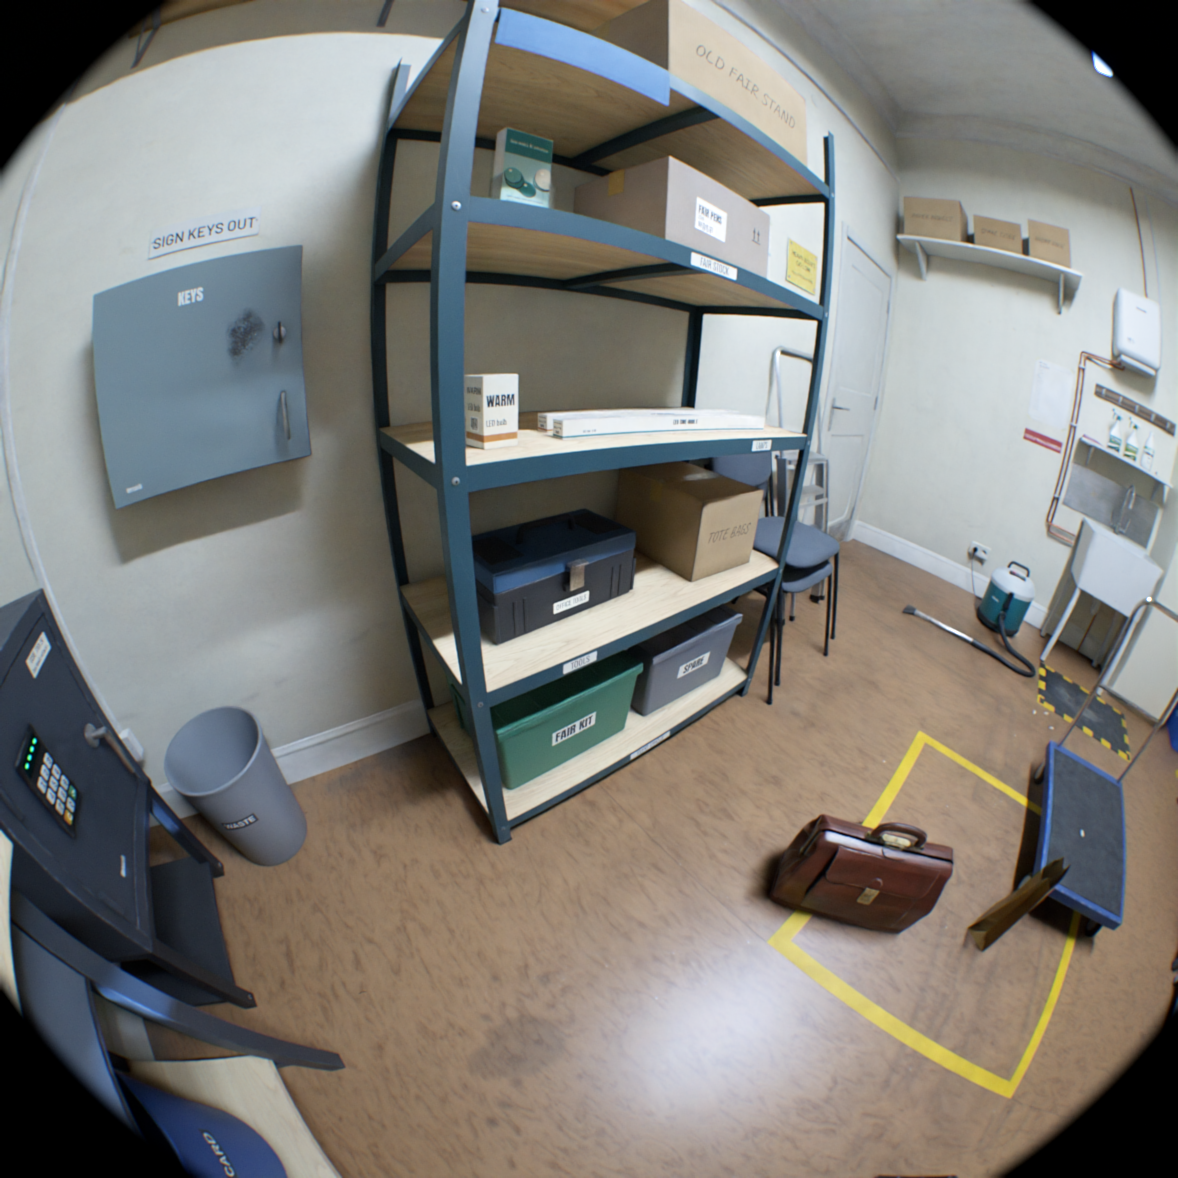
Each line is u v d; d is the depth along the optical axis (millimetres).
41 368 299
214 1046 300
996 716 1410
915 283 2151
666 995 684
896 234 2037
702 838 1075
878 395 2588
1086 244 936
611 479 1430
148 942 282
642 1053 556
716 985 698
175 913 526
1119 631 1483
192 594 754
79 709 403
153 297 405
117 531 578
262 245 558
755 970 722
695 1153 310
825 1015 580
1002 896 711
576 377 1188
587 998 678
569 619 1021
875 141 1515
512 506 1243
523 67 410
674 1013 642
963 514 2436
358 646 1103
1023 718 1371
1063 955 417
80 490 480
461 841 1028
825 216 858
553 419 780
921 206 1660
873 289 2077
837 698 1588
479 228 540
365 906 805
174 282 421
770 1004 635
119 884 304
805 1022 575
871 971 654
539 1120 396
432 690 1323
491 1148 314
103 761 431
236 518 777
